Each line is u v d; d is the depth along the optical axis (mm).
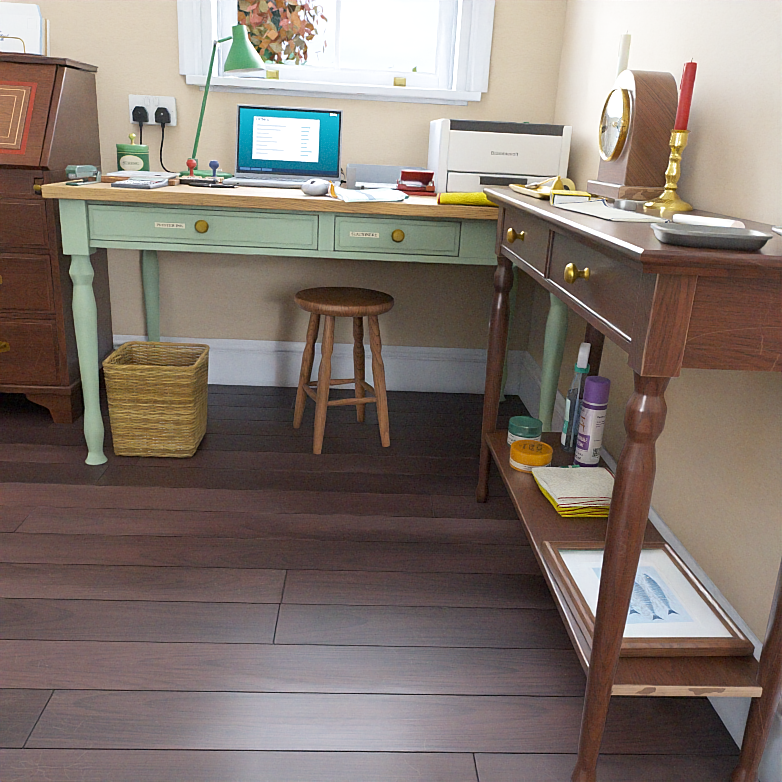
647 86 1451
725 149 1369
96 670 1303
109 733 1169
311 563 1664
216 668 1323
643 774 1146
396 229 1899
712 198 1412
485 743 1189
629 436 923
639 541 955
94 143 2468
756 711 1063
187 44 2441
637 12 1831
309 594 1551
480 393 2862
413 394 2813
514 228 1627
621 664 1080
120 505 1873
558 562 1292
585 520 1495
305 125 2344
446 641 1428
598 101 2104
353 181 2234
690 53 1528
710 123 1430
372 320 2211
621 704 1289
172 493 1949
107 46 2452
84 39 2443
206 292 2720
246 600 1520
